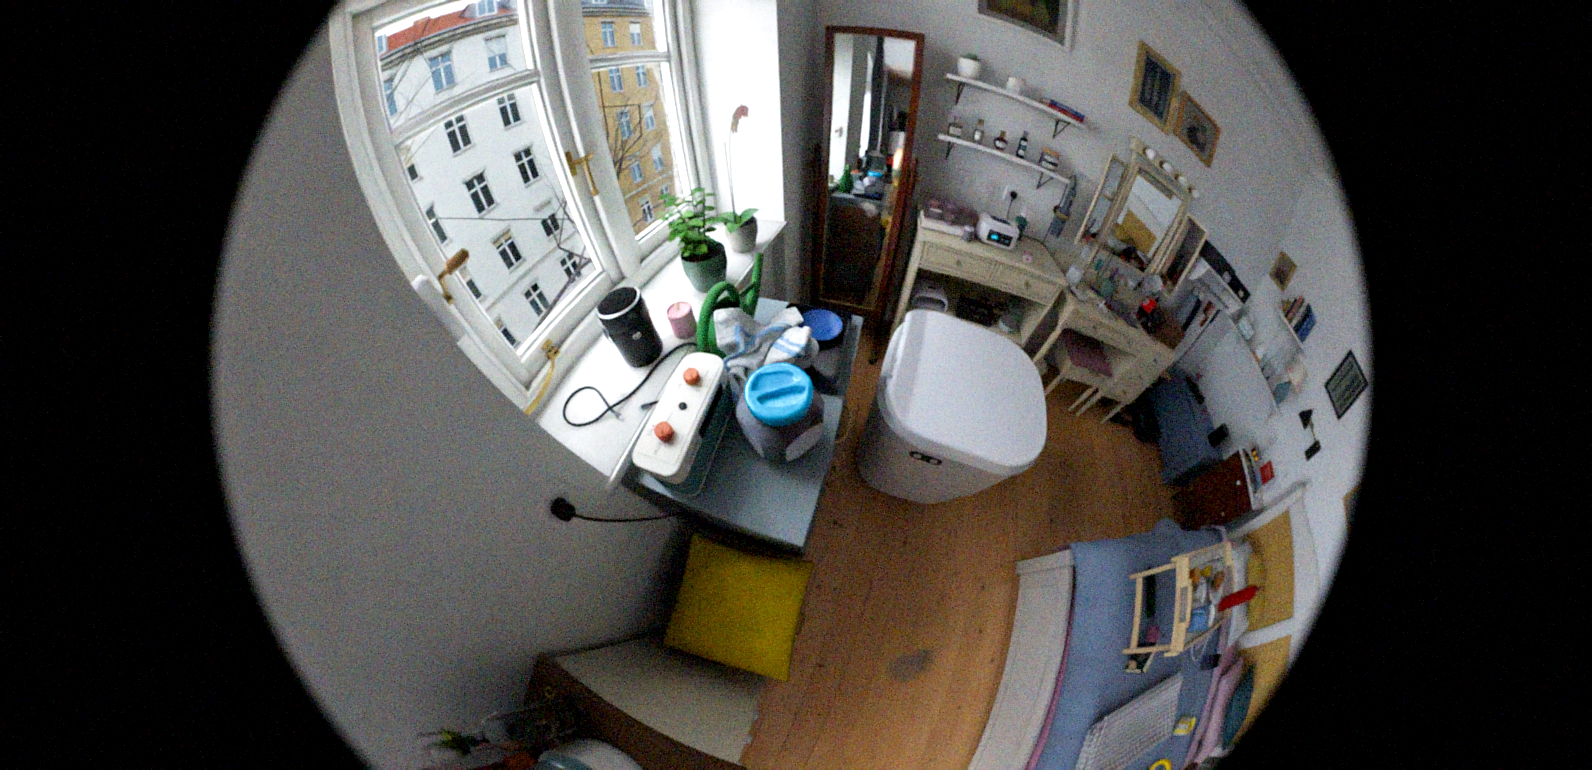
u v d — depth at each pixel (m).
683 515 0.988
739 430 0.626
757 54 0.640
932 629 0.852
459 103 0.171
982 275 1.095
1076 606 0.496
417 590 0.098
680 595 0.638
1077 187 0.870
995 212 1.188
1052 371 1.658
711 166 1.025
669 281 0.901
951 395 0.810
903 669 0.756
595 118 0.500
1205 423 0.713
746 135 0.894
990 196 1.139
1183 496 0.829
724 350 0.652
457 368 0.201
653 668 0.454
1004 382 0.834
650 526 0.675
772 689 0.735
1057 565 0.706
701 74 0.720
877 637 0.862
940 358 0.898
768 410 0.467
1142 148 0.467
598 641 0.451
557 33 0.242
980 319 1.319
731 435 0.619
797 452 0.538
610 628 0.503
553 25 0.220
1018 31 0.461
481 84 0.191
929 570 1.020
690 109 0.793
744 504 0.527
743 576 0.663
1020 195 1.061
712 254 0.820
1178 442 0.910
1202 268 0.515
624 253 0.769
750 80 0.721
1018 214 1.137
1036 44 0.470
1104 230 0.879
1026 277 1.009
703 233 0.783
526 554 0.301
